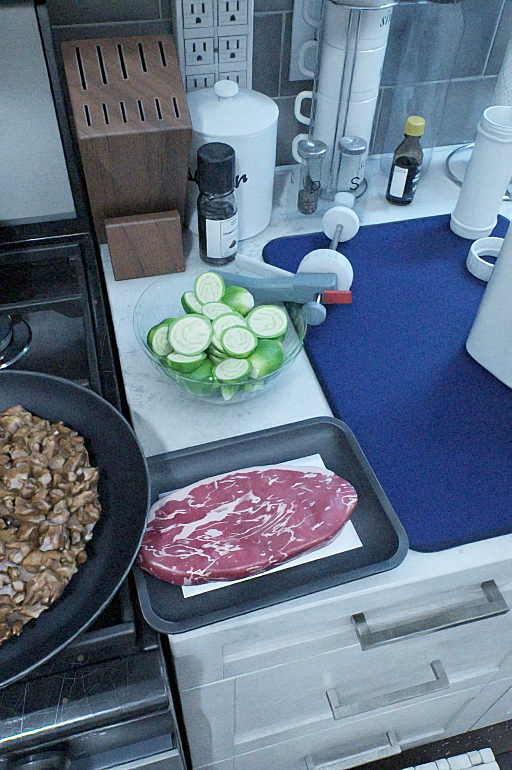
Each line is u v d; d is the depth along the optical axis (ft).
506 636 2.681
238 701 2.395
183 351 1.984
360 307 2.474
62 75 2.602
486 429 2.090
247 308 2.170
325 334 2.369
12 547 1.529
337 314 2.444
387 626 2.153
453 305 2.494
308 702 2.648
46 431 1.783
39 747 1.529
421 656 2.581
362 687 2.693
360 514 1.865
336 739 3.271
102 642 1.573
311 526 1.767
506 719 3.958
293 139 3.063
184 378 2.018
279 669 2.190
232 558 1.693
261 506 1.809
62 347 2.380
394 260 2.675
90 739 1.683
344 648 2.207
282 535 1.747
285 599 1.640
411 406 2.147
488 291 2.119
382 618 2.113
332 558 1.775
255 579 1.729
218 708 2.327
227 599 1.679
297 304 2.477
